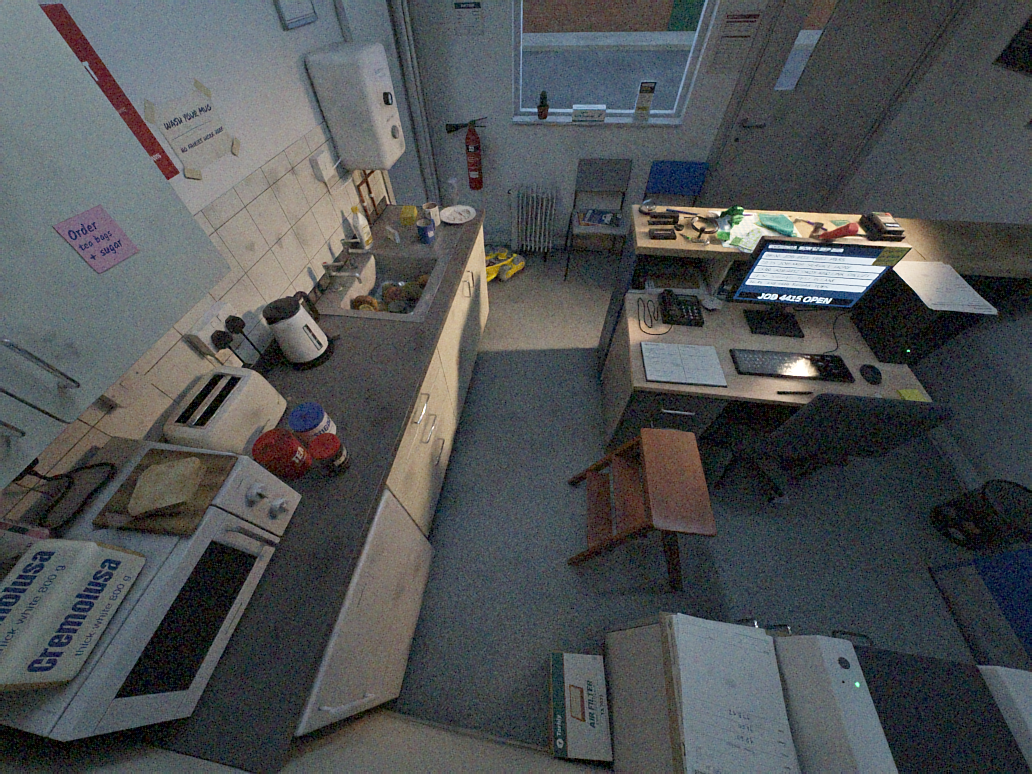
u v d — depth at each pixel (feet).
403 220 6.138
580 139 8.598
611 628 4.459
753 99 7.522
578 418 7.149
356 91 4.442
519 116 8.589
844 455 4.390
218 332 3.390
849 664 2.173
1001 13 6.108
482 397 7.543
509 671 4.741
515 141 8.853
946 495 5.987
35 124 1.531
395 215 6.442
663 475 4.153
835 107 7.414
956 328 6.287
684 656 2.607
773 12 6.487
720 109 7.736
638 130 8.272
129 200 1.897
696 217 5.459
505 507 6.092
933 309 3.998
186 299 2.251
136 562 2.038
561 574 5.435
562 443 6.814
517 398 7.499
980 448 5.867
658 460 4.270
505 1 6.957
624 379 5.509
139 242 1.963
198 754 2.234
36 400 1.626
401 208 6.600
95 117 1.724
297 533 3.053
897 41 6.557
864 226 5.238
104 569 1.879
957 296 4.123
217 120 3.369
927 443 6.582
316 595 2.760
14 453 1.576
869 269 4.371
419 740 3.515
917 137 7.497
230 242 3.618
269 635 2.609
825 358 4.743
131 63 2.671
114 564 1.926
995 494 5.377
